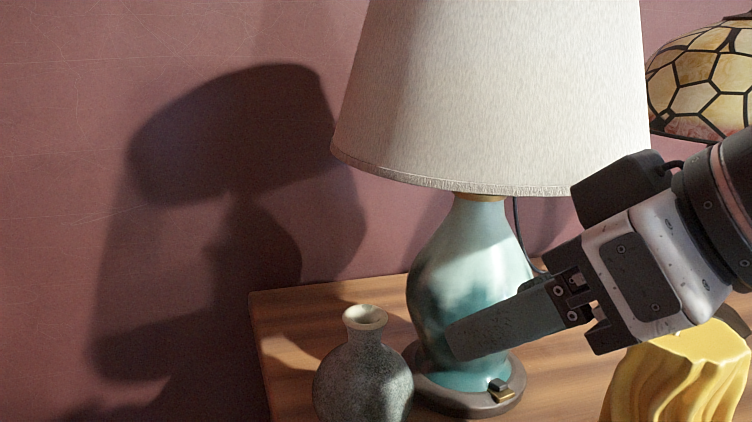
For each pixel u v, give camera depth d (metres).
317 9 0.575
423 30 0.320
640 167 0.232
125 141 0.560
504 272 0.416
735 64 0.453
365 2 0.588
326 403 0.390
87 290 0.599
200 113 0.574
